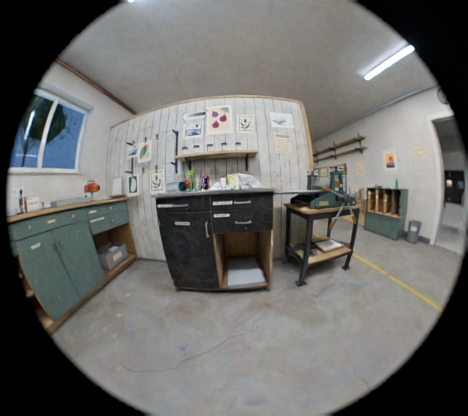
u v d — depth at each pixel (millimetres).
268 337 501
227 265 1286
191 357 338
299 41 597
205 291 983
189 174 1030
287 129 1348
